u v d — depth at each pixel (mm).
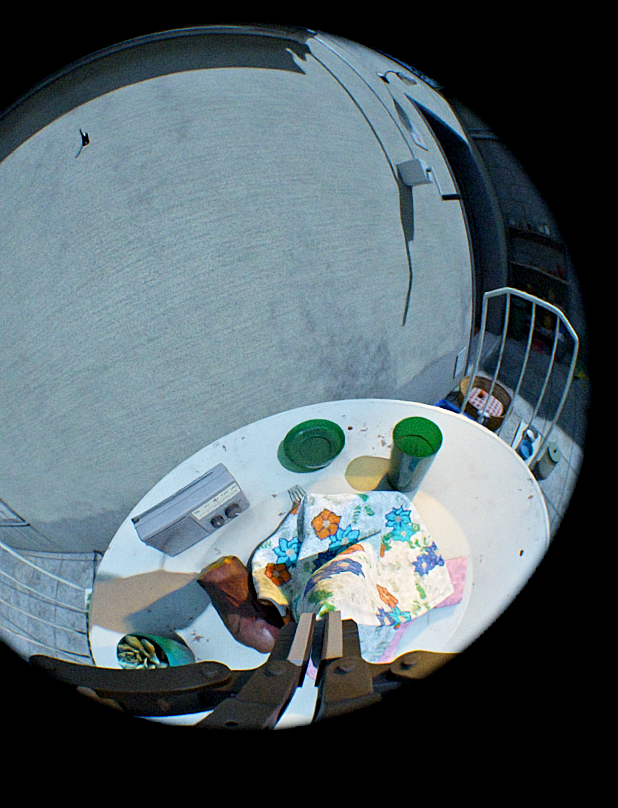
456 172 629
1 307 356
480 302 1259
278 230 480
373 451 313
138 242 421
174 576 225
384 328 676
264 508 301
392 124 301
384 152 385
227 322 551
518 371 723
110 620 143
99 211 358
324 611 51
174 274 474
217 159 367
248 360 606
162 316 507
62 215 327
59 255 371
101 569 235
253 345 592
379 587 106
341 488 283
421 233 551
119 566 244
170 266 464
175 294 494
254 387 644
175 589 205
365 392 771
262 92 251
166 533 232
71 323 450
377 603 76
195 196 404
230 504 282
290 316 582
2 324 375
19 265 335
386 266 581
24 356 435
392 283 612
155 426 621
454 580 74
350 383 731
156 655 81
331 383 708
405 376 809
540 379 481
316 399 719
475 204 687
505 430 570
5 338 393
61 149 217
